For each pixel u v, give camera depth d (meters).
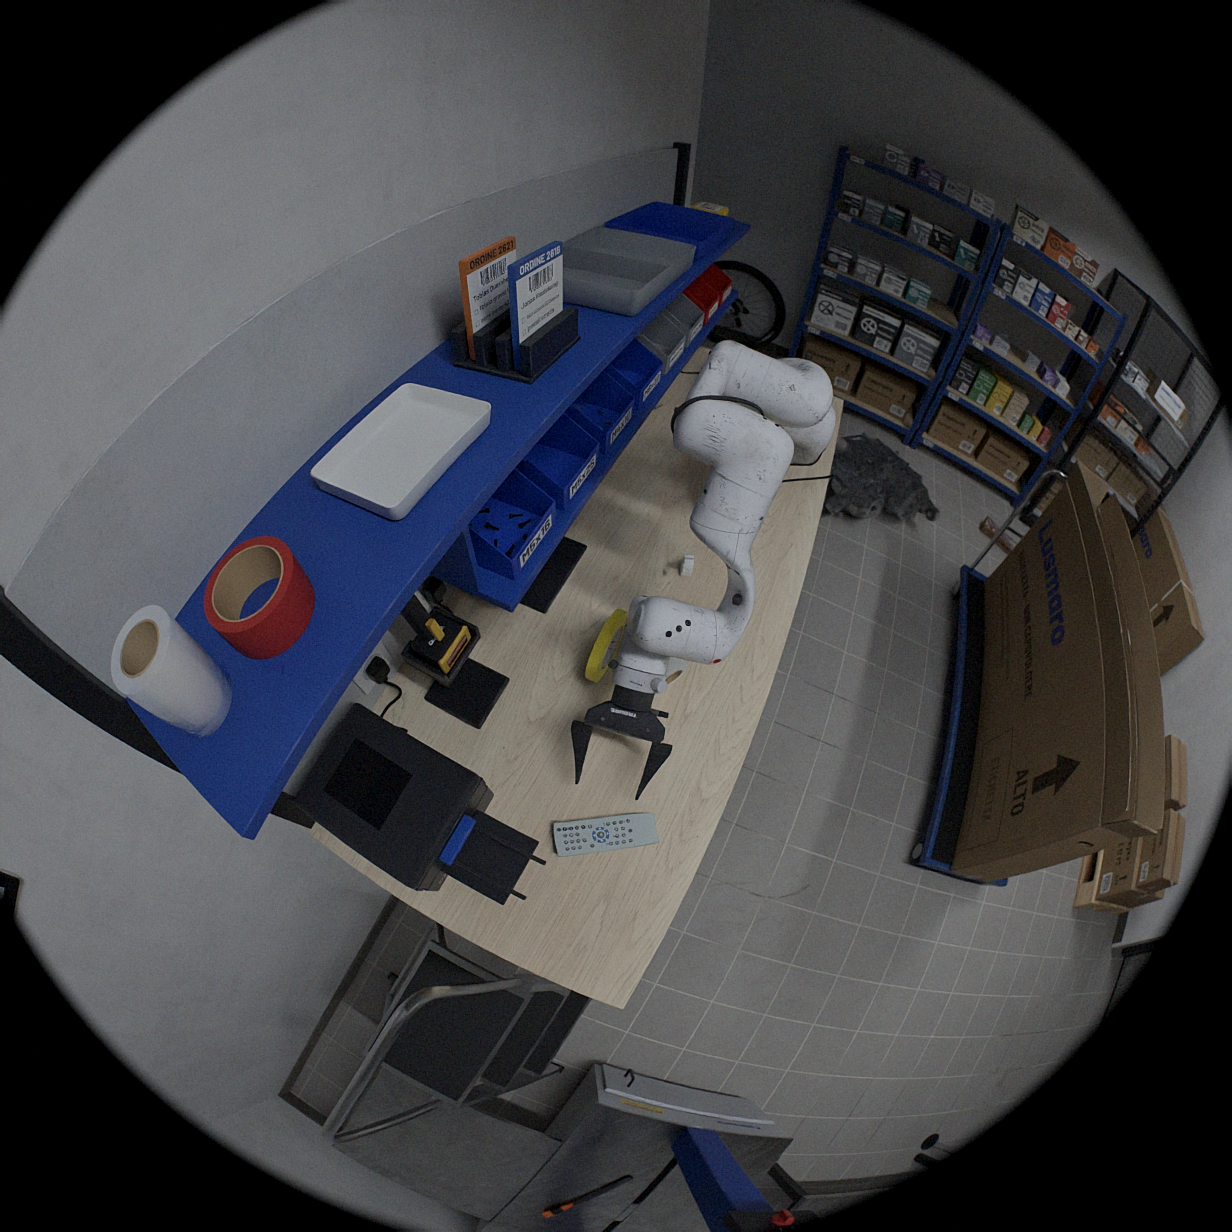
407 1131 0.678
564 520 0.779
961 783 1.506
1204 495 1.243
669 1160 0.662
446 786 0.682
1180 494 1.541
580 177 0.706
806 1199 0.480
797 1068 1.098
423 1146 0.651
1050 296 1.454
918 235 1.713
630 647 0.748
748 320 3.070
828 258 2.123
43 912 0.213
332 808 0.649
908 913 1.400
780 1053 1.145
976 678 1.737
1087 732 0.912
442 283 0.586
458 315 0.654
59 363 0.191
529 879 0.748
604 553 1.085
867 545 2.293
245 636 0.360
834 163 1.842
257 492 0.473
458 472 0.511
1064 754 0.990
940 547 2.319
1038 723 1.202
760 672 0.952
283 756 0.351
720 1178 0.445
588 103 0.616
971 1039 1.003
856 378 2.907
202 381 0.340
